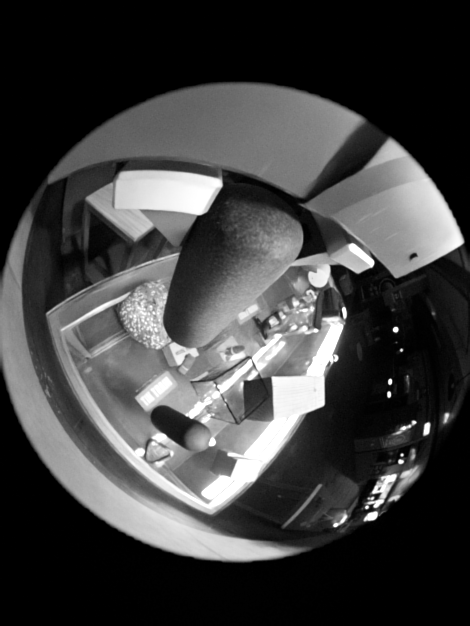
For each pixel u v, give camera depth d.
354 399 3.183
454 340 0.790
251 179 1.624
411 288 2.735
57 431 0.068
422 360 3.425
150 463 0.211
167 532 0.053
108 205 0.446
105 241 1.087
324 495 0.746
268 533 0.255
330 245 0.059
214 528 0.157
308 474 1.739
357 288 4.220
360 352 2.621
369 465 2.630
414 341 6.481
